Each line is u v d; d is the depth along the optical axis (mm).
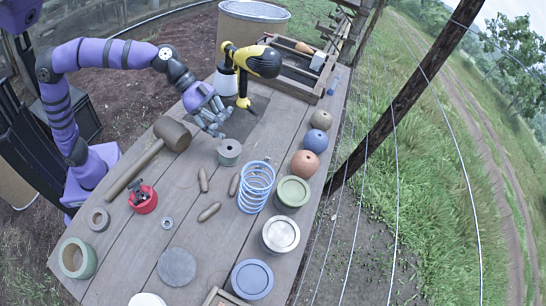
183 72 436
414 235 1537
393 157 2040
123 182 449
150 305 311
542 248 1974
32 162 382
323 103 893
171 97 1809
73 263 305
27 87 1330
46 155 472
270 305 398
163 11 3319
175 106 682
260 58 532
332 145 745
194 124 653
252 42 1344
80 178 549
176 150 541
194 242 444
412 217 1660
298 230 459
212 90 487
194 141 614
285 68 943
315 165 590
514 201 2621
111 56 333
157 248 409
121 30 2139
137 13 2340
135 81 1842
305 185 537
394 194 1731
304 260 1234
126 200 450
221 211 508
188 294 369
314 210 572
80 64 302
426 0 28613
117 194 443
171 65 413
